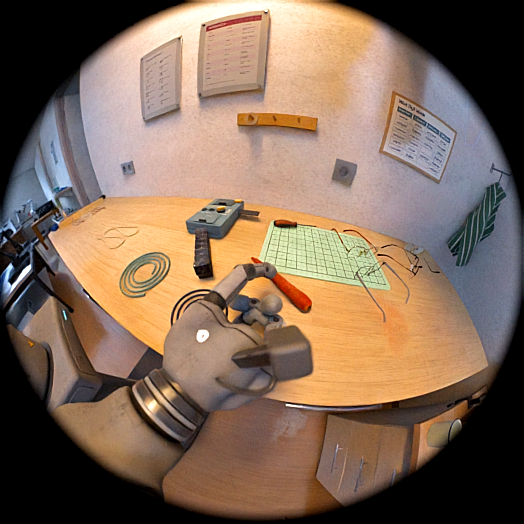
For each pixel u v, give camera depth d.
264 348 0.065
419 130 0.214
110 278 0.246
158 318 0.204
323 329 0.216
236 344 0.088
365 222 0.514
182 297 0.238
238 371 0.079
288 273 0.306
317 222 0.512
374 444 0.174
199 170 0.547
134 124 0.407
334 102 0.277
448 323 0.185
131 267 0.279
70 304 0.807
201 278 0.282
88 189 1.040
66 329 0.136
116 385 0.207
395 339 0.188
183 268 0.298
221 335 0.095
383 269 0.338
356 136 0.328
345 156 0.385
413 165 0.300
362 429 0.271
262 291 0.270
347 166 0.397
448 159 0.210
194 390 0.069
